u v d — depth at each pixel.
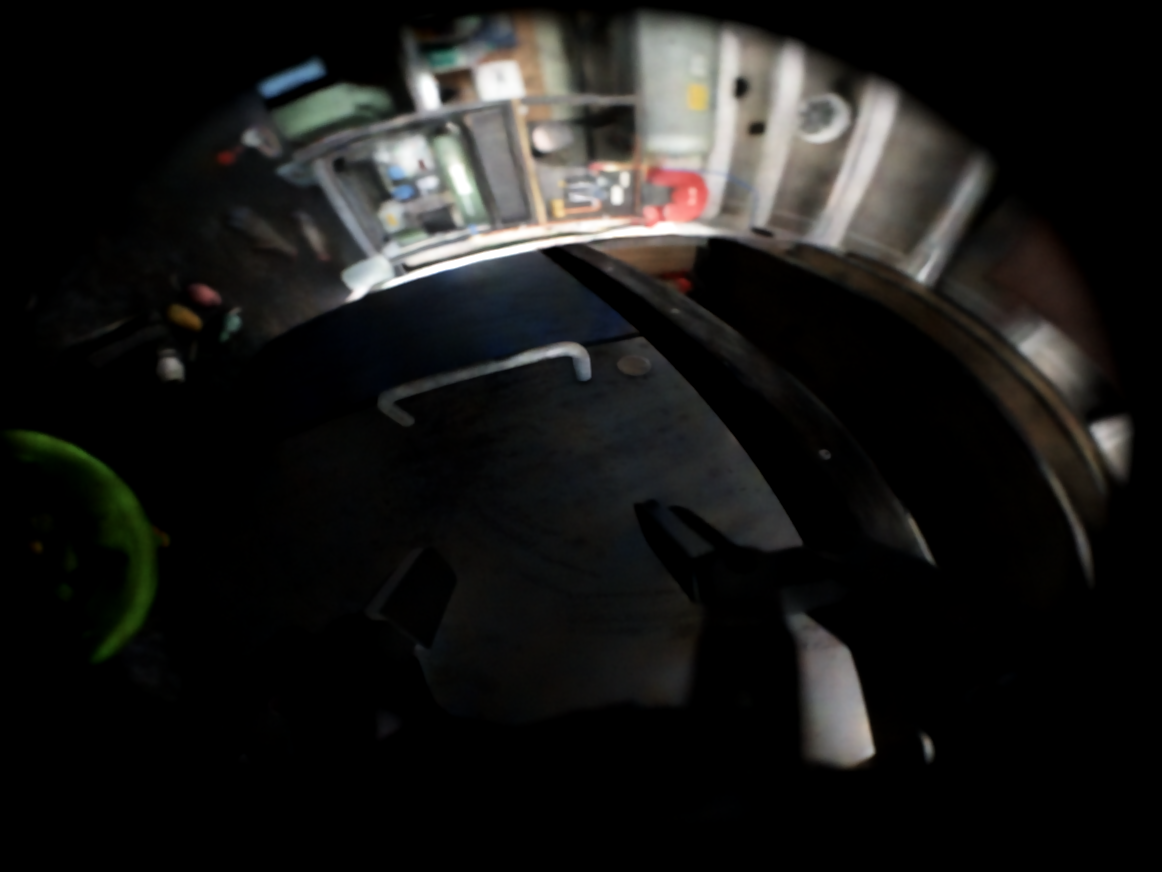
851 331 0.253
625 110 0.360
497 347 0.200
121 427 0.090
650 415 0.148
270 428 0.188
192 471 0.172
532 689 0.072
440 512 0.128
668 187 0.694
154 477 0.121
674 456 0.132
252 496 0.145
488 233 0.796
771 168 0.547
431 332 0.230
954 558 0.140
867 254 0.389
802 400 0.137
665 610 0.090
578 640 0.086
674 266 0.461
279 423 0.189
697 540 0.052
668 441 0.138
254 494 0.146
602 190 0.653
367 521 0.127
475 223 0.791
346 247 0.616
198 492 0.154
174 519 0.128
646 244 0.398
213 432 0.209
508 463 0.140
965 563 0.122
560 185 0.642
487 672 0.078
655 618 0.089
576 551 0.111
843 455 0.113
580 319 0.211
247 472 0.160
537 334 0.204
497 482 0.135
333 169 0.388
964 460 0.144
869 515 0.092
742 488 0.118
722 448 0.131
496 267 0.324
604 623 0.090
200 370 0.200
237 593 0.096
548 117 0.492
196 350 0.191
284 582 0.104
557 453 0.141
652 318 0.223
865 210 0.414
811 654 0.062
